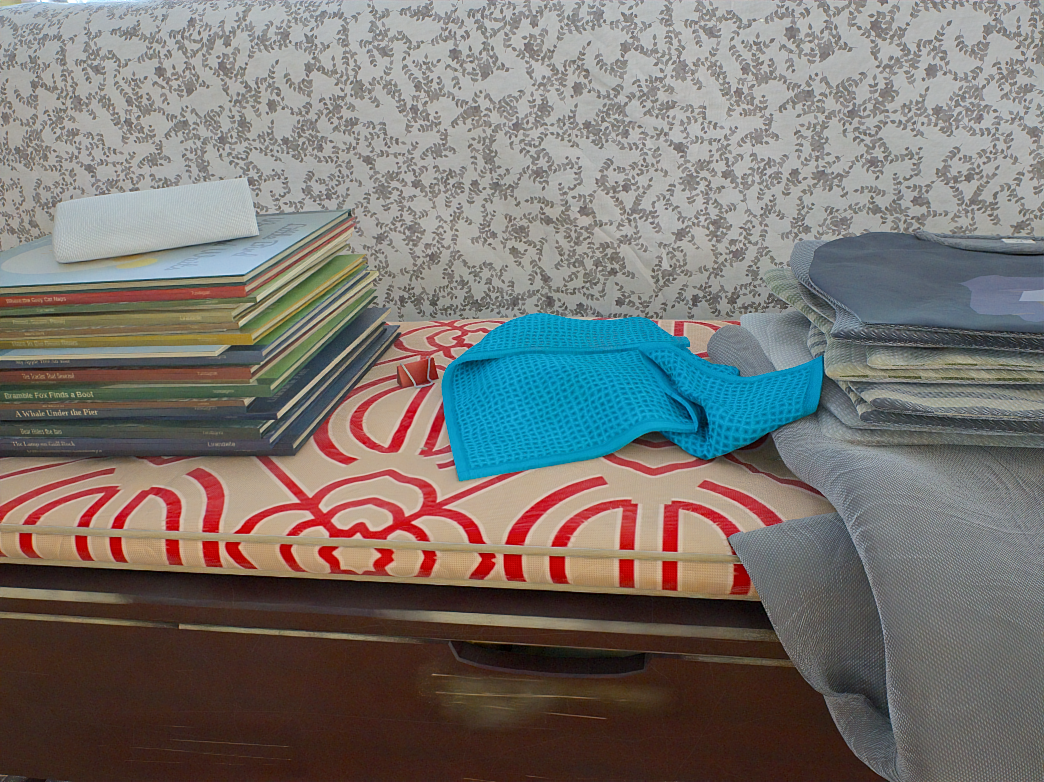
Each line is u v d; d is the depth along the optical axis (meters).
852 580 0.472
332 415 0.679
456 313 1.001
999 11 0.809
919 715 0.426
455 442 0.625
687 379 0.613
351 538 0.536
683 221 0.915
